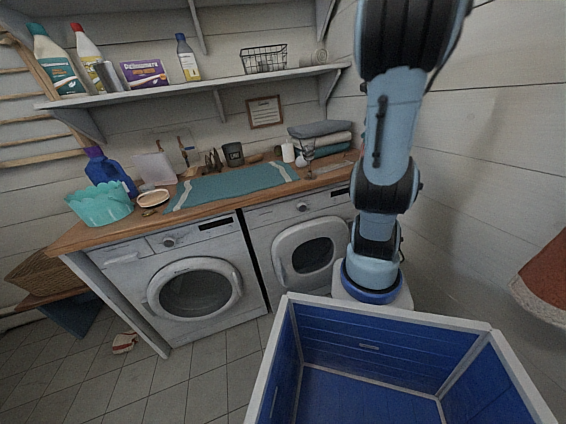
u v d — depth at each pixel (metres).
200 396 0.963
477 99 0.572
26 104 0.953
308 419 0.709
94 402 1.000
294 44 1.172
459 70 0.595
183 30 1.005
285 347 0.602
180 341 1.143
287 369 0.637
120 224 0.747
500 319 0.671
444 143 0.693
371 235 0.493
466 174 0.653
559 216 0.481
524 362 0.637
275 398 0.523
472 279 0.726
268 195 0.811
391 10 0.198
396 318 0.534
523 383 0.387
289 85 1.265
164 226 0.741
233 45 1.091
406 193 0.332
